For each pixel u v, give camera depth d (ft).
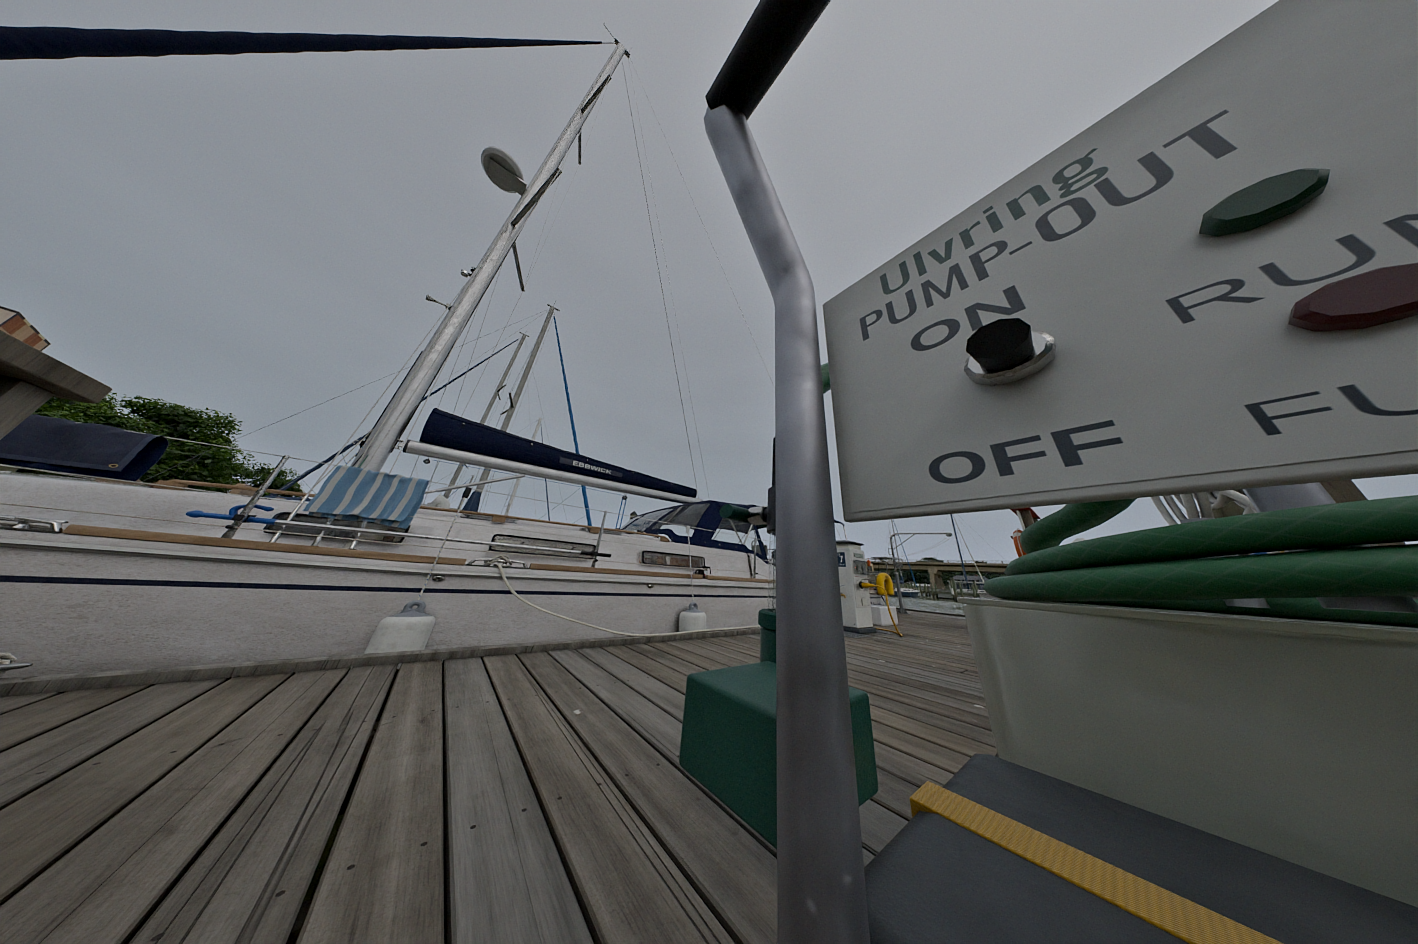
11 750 2.063
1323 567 0.536
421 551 6.966
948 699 4.223
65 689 2.878
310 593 4.661
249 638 4.298
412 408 11.129
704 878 1.502
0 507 4.748
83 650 3.710
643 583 7.603
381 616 4.972
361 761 2.590
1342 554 0.533
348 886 1.359
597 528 9.704
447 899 1.371
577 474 14.221
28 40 8.223
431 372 11.756
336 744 2.351
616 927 1.272
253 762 2.098
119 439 4.446
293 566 4.663
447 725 2.733
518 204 16.129
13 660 2.867
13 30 8.081
